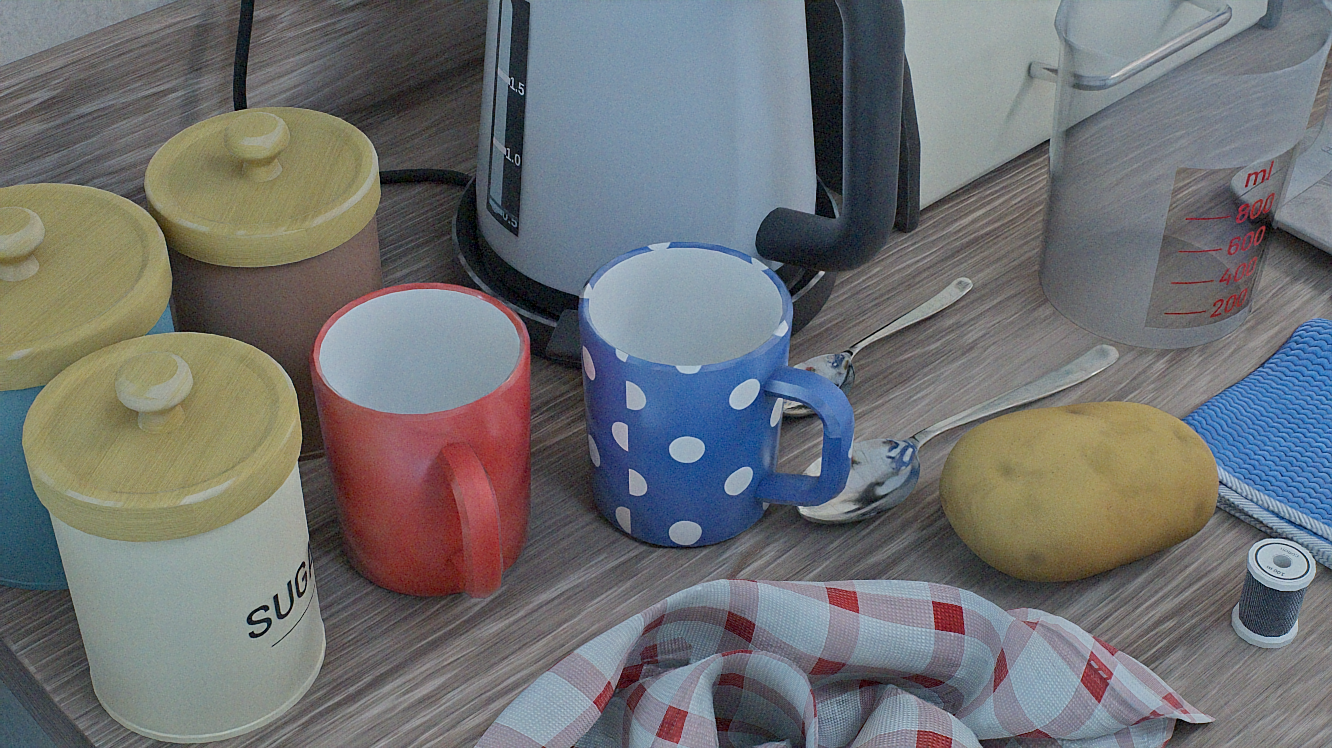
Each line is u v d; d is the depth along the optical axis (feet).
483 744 2.098
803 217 2.793
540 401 2.829
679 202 2.742
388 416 2.320
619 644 2.165
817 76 3.139
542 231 2.814
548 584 2.550
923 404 2.829
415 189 3.238
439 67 3.500
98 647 2.292
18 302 2.372
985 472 2.463
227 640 2.257
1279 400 2.795
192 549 2.156
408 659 2.449
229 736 2.349
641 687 2.204
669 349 2.684
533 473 2.712
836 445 2.449
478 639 2.475
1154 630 2.493
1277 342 2.942
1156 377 2.878
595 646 2.148
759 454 2.538
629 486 2.544
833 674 2.245
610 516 2.614
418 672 2.433
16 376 2.305
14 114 2.959
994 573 2.569
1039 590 2.546
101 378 2.264
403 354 2.569
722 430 2.463
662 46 2.611
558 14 2.621
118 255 2.447
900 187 3.102
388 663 2.444
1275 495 2.642
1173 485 2.472
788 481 2.556
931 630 2.207
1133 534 2.461
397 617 2.503
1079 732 2.137
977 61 3.124
